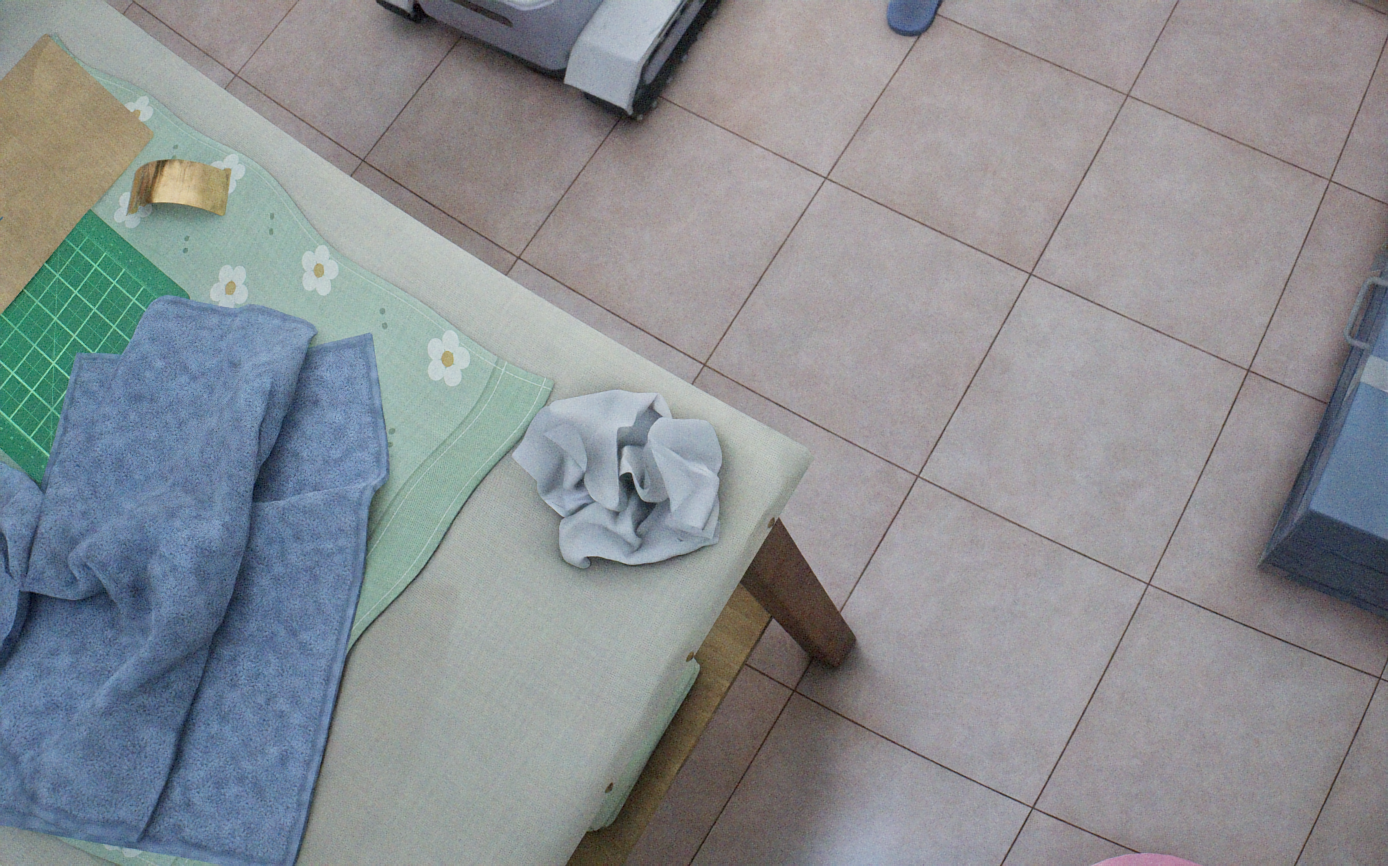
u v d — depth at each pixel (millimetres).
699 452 748
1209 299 1691
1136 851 1279
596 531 714
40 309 781
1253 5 1965
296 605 683
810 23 1924
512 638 692
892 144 1812
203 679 648
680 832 1269
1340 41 1932
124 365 729
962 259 1716
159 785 601
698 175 1773
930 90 1864
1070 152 1813
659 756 1103
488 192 1743
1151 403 1606
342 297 812
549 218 1725
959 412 1594
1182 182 1790
